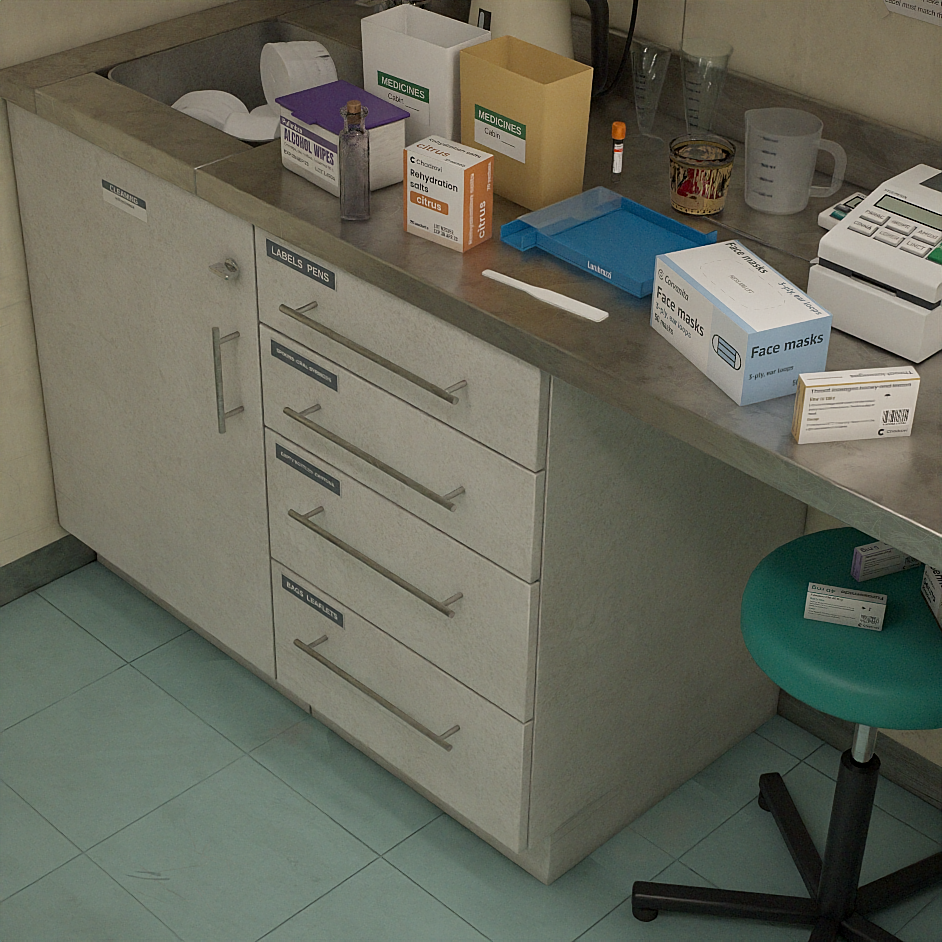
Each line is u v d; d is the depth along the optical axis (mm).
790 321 1887
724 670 2687
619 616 2406
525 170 2267
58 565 3125
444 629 2392
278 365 2432
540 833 2489
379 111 2307
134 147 2457
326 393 2378
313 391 2397
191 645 2995
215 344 2444
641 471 2299
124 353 2708
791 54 2384
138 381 2710
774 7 2374
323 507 2486
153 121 2499
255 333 2441
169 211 2476
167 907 2524
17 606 3071
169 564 2859
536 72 2305
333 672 2633
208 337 2527
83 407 2863
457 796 2524
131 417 2767
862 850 2405
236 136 2581
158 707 2867
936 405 1922
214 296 2477
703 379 1957
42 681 2913
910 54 2257
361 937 2486
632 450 2264
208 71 2787
